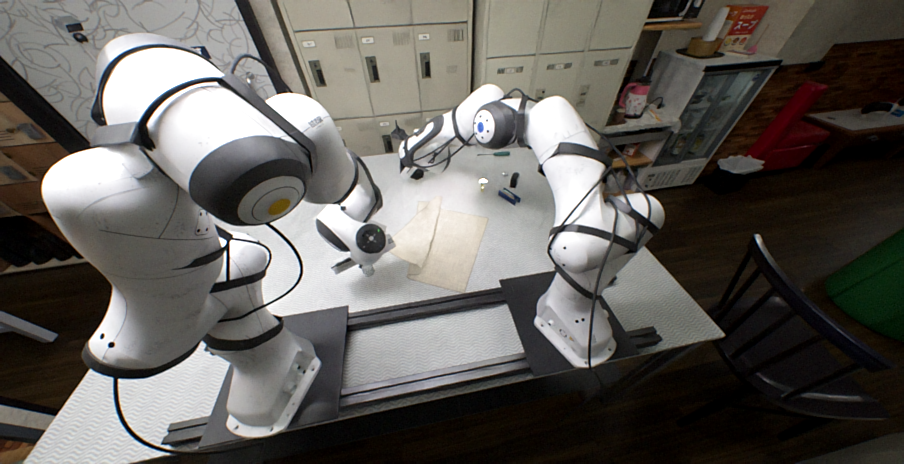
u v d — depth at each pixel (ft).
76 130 4.304
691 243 6.875
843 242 6.806
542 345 2.363
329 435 3.602
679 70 6.322
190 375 2.387
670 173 7.841
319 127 1.134
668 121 6.434
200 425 2.033
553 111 1.741
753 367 3.273
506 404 3.814
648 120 6.492
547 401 4.496
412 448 4.096
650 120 6.490
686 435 4.146
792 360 3.512
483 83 4.918
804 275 6.140
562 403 4.472
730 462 3.918
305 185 0.980
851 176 8.765
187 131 0.760
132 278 0.970
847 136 8.280
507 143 1.963
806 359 3.510
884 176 8.732
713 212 7.677
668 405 4.425
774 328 2.926
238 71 4.197
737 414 4.322
